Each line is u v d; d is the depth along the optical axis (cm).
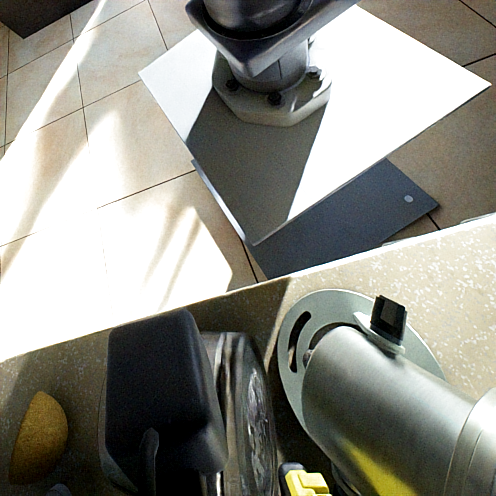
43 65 196.3
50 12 206.4
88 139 153.6
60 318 119.0
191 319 8.1
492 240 21.6
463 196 88.3
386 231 90.6
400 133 37.3
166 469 6.8
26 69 201.7
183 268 109.4
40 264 132.9
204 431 6.3
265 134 43.8
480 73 100.0
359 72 42.4
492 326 19.9
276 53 30.9
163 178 128.0
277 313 24.5
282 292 25.0
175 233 116.0
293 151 41.2
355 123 39.7
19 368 30.7
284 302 24.6
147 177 131.1
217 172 44.1
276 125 43.3
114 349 7.9
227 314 25.8
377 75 41.3
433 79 38.4
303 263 95.1
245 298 25.8
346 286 23.6
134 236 121.8
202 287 104.3
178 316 8.2
